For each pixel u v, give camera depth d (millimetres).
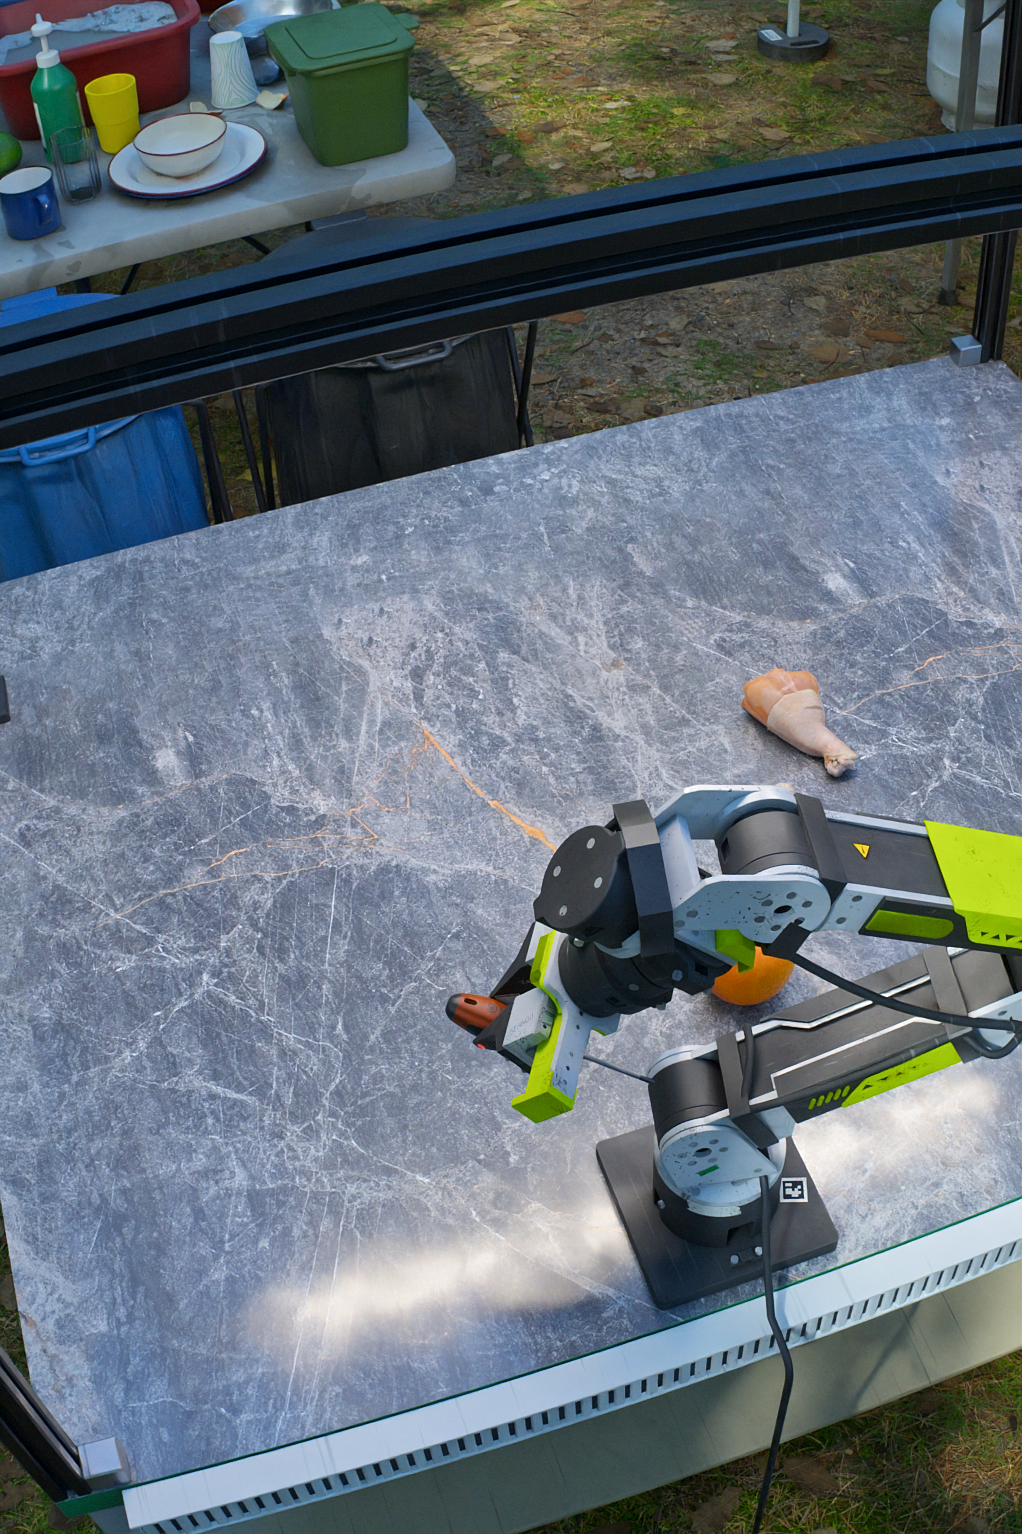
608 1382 1133
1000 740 1527
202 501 2318
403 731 1578
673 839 946
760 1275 1175
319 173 2339
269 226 2309
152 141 2381
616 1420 1595
